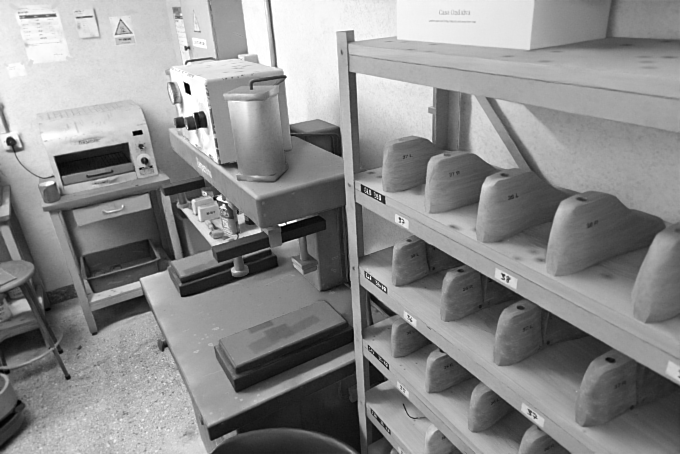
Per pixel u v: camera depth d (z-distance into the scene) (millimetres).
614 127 820
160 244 3548
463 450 930
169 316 1610
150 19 3024
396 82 1287
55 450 2213
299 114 1837
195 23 2157
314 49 1610
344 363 1359
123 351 2813
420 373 1065
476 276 882
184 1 2210
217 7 1977
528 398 736
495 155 1061
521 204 730
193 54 2313
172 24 3035
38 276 3129
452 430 944
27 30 2735
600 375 635
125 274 3004
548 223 781
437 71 715
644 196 808
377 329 1211
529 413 743
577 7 695
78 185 2724
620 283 620
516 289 697
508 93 617
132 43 3017
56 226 2646
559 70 548
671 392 698
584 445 666
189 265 1764
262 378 1309
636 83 481
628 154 812
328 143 1493
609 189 857
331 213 1588
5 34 2693
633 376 658
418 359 1105
